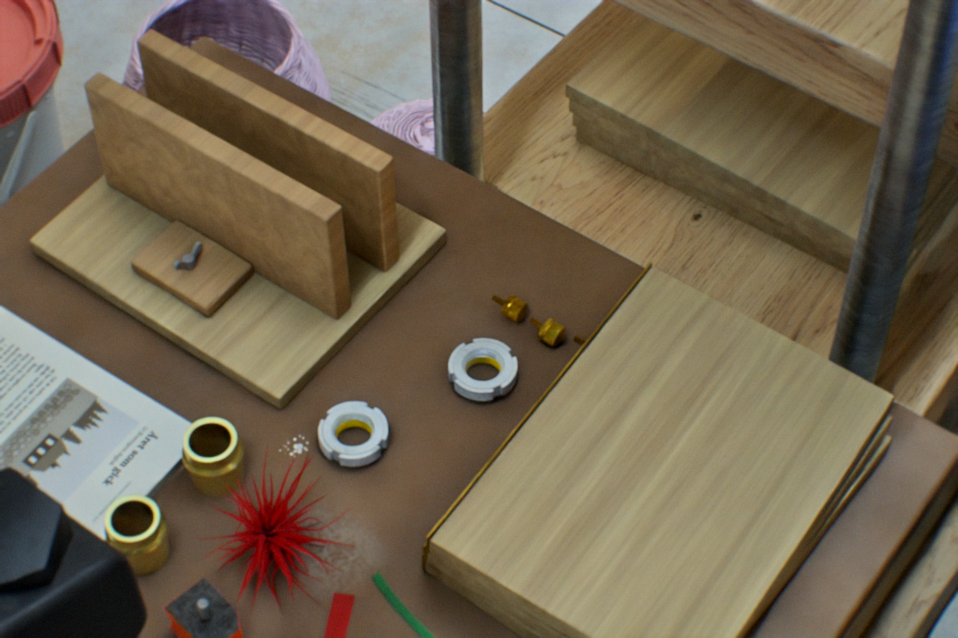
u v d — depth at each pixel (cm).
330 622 118.3
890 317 137.9
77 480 124.6
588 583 113.6
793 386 123.5
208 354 130.9
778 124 162.7
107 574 75.0
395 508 124.2
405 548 122.1
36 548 72.4
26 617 71.2
